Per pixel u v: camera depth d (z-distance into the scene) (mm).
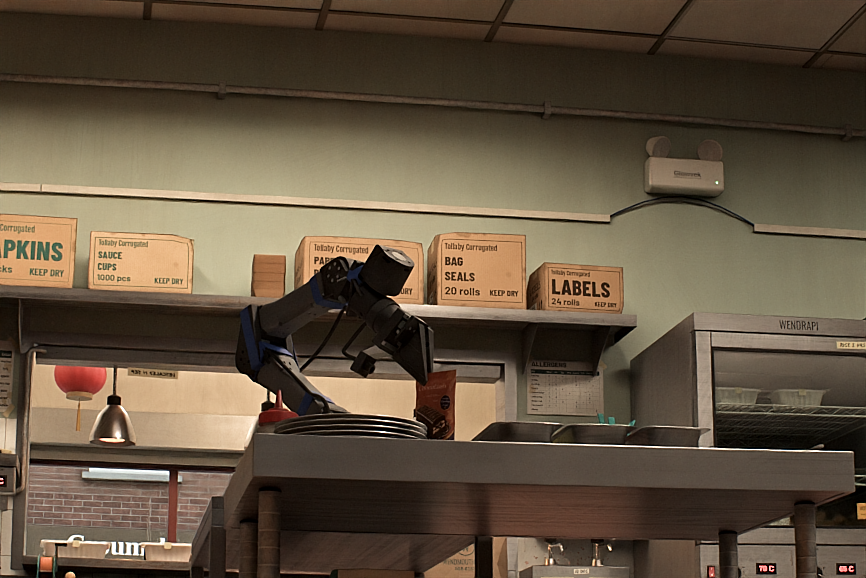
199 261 6219
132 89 6327
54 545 5771
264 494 2670
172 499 10543
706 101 6703
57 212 6173
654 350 6082
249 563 3000
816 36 6519
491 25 6464
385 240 6073
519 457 2640
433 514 2952
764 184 6662
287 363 3214
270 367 3199
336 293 3091
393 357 3019
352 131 6431
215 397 10670
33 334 6054
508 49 6614
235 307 5914
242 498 2778
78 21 6354
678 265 6522
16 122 6225
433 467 2615
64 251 5876
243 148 6345
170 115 6328
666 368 5938
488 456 2633
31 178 6186
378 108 6469
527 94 6583
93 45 6342
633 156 6596
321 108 6432
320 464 2587
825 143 6749
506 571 5540
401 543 3416
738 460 2698
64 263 5867
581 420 6317
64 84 6289
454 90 6537
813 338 5738
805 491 2708
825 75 6821
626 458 2668
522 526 3097
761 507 2886
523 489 2687
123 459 10439
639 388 6233
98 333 6096
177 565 5784
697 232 6567
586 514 2952
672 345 5887
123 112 6301
